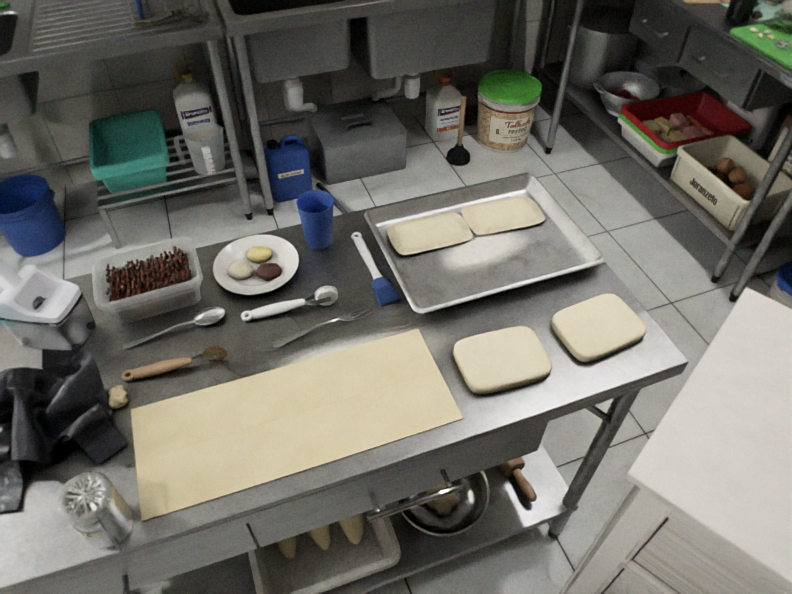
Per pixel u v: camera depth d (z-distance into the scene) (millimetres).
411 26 2300
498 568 1660
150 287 1102
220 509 873
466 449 982
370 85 3037
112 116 2554
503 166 2948
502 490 1587
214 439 947
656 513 867
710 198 2344
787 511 775
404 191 2809
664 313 2303
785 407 884
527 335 1067
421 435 957
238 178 2490
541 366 1020
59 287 1044
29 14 2109
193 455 928
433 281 1184
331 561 1456
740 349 960
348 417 976
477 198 1353
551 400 1003
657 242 2579
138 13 2107
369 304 1146
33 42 1959
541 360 1029
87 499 778
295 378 1028
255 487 896
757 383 914
